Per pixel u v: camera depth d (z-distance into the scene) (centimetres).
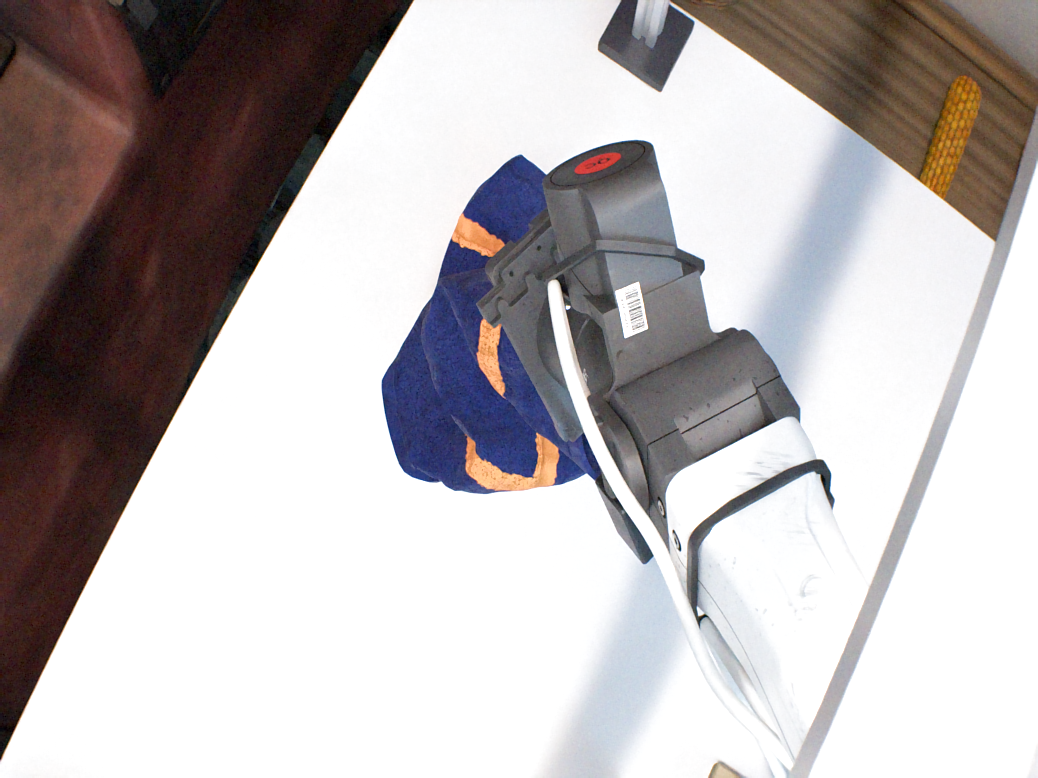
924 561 17.6
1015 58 147.6
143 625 81.5
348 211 88.9
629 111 91.4
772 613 43.4
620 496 50.3
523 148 90.4
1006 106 143.6
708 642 51.3
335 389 85.8
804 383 86.8
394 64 91.8
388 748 80.1
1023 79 144.7
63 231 99.0
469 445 83.3
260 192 134.4
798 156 91.0
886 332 87.9
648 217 53.0
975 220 139.6
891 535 19.1
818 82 143.1
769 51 143.9
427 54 92.1
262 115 124.8
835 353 87.4
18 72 102.5
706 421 49.7
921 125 142.3
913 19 146.0
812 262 89.0
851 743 17.0
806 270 88.8
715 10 144.9
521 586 82.9
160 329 123.9
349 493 84.1
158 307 121.1
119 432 125.9
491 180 86.0
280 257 87.9
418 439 83.8
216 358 86.1
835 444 85.8
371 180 89.5
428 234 88.6
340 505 83.9
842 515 84.6
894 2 146.4
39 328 98.7
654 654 82.1
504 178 86.0
